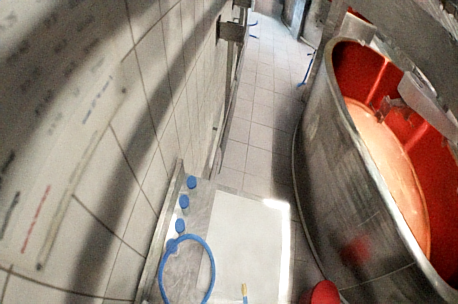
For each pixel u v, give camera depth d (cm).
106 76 24.7
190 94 72.8
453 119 70.5
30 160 13.3
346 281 106.2
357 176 87.5
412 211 143.3
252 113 222.8
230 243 60.9
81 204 23.3
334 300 96.8
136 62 32.7
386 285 72.3
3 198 9.7
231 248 60.1
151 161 48.0
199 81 82.6
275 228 63.8
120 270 36.9
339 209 105.3
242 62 187.3
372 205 77.3
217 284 53.9
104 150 27.9
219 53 118.7
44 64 13.3
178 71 55.6
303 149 158.7
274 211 67.1
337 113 104.1
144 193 46.4
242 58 182.5
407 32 81.1
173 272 55.4
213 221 64.7
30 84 12.0
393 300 69.7
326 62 126.6
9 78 9.2
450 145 81.9
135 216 42.7
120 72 28.1
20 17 8.7
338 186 105.2
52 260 17.1
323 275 130.5
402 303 63.8
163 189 60.4
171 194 60.9
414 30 74.6
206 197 69.6
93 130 24.1
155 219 56.6
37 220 14.5
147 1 30.7
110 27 22.8
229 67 118.8
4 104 9.1
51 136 16.2
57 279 17.7
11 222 10.7
